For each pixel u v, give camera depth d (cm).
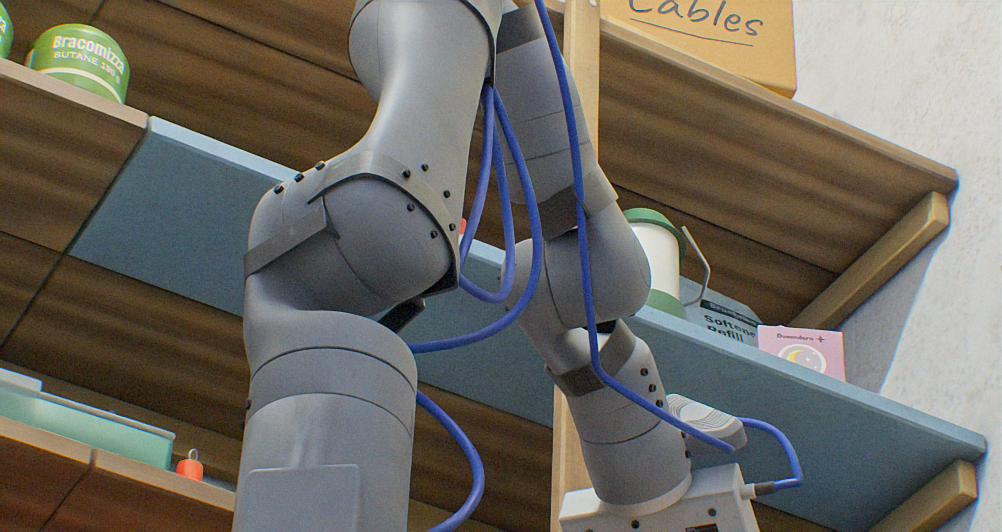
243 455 134.7
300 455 131.3
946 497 242.1
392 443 134.0
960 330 254.3
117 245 223.1
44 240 222.9
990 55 267.5
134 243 222.8
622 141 260.7
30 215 220.3
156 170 215.1
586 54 242.3
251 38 251.9
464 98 152.6
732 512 185.6
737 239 272.1
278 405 134.1
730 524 186.1
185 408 241.5
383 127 144.7
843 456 243.6
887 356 265.3
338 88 256.2
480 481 136.5
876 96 287.1
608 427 182.1
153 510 193.8
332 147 263.1
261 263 142.1
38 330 233.0
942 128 271.3
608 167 263.9
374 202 140.7
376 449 132.7
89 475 190.5
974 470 243.4
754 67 274.7
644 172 264.3
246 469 133.3
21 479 191.2
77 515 194.7
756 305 280.7
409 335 231.5
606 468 183.8
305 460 131.0
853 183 264.4
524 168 160.1
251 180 215.7
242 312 229.8
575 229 179.8
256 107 258.9
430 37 153.0
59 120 210.7
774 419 239.3
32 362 236.8
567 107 173.9
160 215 219.7
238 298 228.2
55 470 190.1
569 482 210.2
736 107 256.2
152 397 240.4
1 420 188.1
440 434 243.3
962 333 253.8
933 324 259.3
